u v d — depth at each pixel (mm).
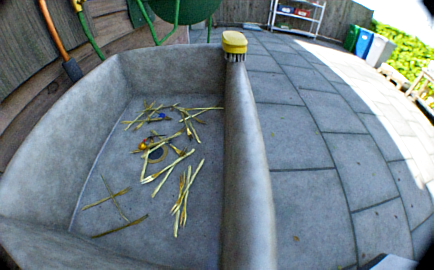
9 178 109
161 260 204
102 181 312
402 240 291
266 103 1096
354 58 2489
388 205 473
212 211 276
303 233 493
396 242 304
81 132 300
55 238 136
